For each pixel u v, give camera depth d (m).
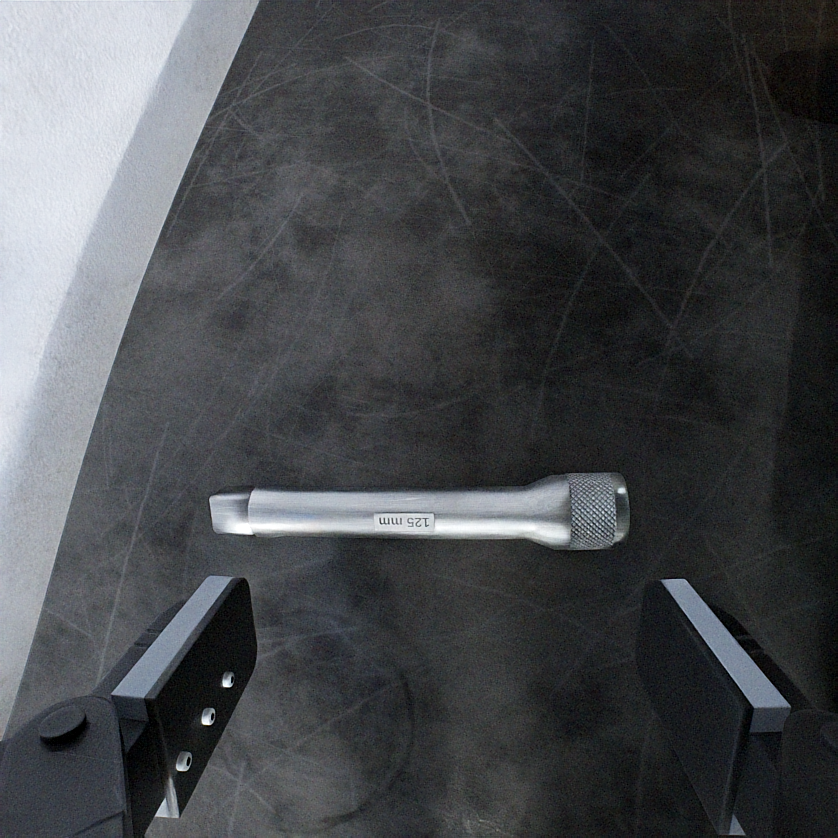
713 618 0.081
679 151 0.185
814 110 0.182
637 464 0.163
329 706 0.158
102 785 0.051
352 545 0.168
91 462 0.187
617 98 0.194
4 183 0.182
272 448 0.179
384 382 0.179
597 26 0.203
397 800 0.149
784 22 0.193
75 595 0.176
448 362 0.178
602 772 0.144
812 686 0.141
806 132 0.181
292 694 0.160
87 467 0.187
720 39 0.195
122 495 0.182
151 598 0.173
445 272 0.185
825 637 0.144
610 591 0.155
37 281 0.205
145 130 0.246
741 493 0.157
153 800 0.066
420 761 0.151
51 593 0.177
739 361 0.166
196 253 0.201
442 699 0.154
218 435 0.183
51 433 0.228
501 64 0.204
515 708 0.151
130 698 0.065
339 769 0.153
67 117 0.201
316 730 0.156
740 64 0.191
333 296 0.189
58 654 0.172
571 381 0.171
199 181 0.209
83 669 0.170
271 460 0.178
